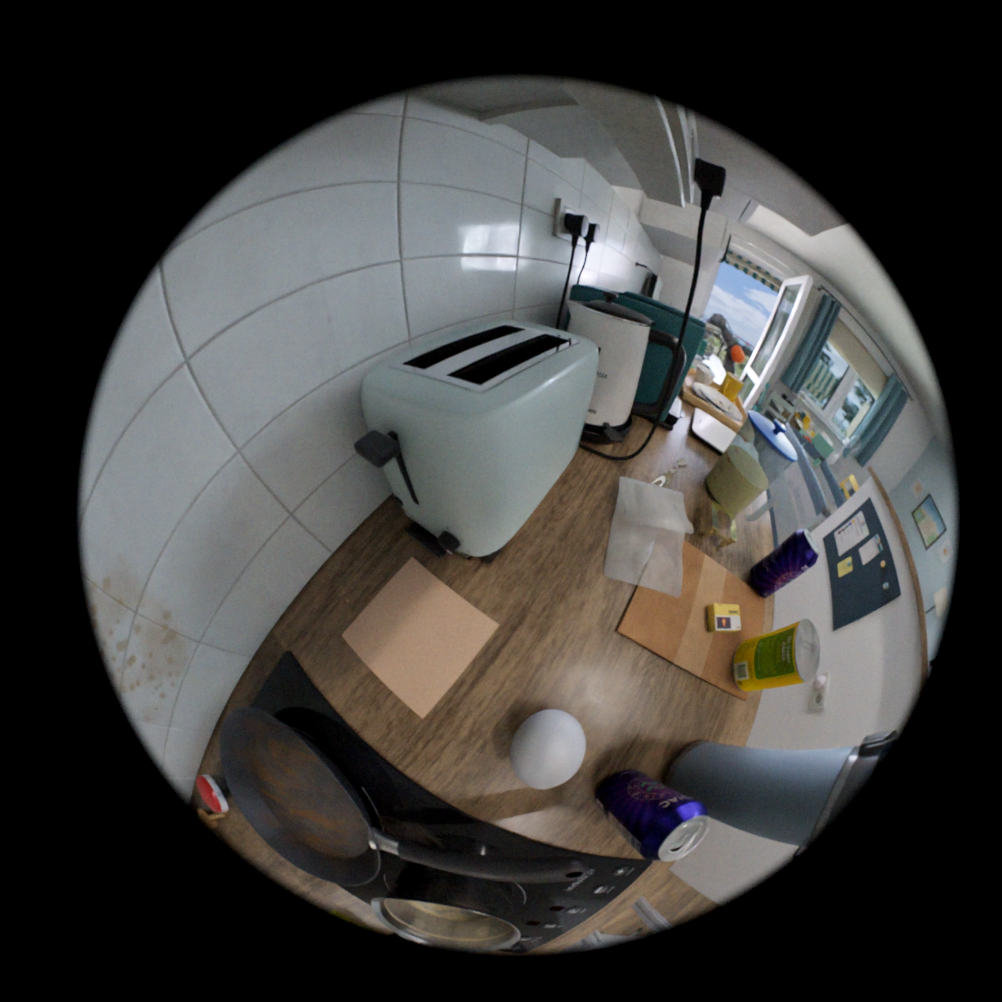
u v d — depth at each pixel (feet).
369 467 0.853
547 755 0.415
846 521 1.575
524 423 0.515
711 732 0.530
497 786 0.469
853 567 1.227
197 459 0.246
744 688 0.581
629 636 0.767
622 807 0.307
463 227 0.480
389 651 0.691
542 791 0.462
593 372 0.758
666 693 0.653
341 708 0.545
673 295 3.602
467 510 0.611
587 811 0.403
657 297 3.274
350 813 0.276
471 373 0.581
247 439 0.376
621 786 0.396
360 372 0.606
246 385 0.306
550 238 0.802
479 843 0.304
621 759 0.522
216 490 0.328
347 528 0.883
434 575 0.869
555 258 0.954
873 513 0.971
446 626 0.764
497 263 0.724
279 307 0.264
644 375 1.338
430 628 0.755
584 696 0.663
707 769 0.326
